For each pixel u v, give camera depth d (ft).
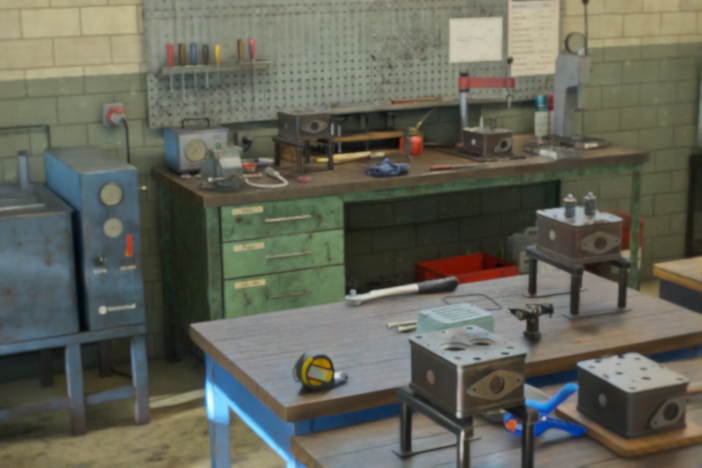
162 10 17.129
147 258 17.868
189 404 16.359
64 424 15.714
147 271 17.909
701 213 22.364
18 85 16.557
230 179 15.372
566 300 11.044
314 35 18.215
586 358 9.634
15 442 15.146
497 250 20.548
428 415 7.777
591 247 10.469
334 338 10.053
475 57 19.497
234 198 15.603
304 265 16.323
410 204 19.627
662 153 21.678
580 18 20.331
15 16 16.355
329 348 9.799
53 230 14.623
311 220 16.233
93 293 15.000
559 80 19.056
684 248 22.356
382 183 16.499
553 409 8.367
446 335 7.993
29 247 14.537
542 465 7.967
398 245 19.685
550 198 20.692
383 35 18.711
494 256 19.254
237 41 17.593
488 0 19.395
